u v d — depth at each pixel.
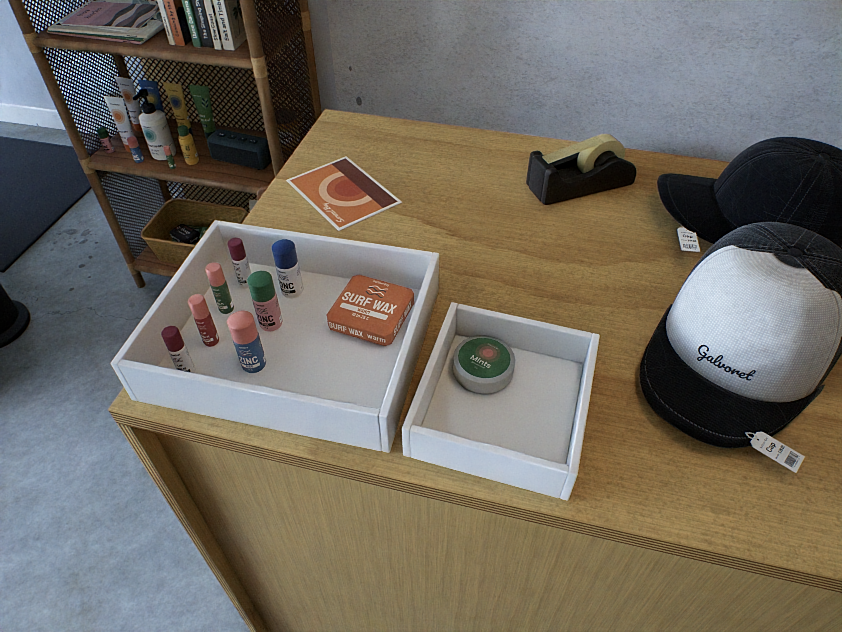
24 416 1.784
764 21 1.379
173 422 0.632
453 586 0.805
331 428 0.598
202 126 1.843
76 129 1.723
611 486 0.581
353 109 1.807
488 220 0.856
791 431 0.621
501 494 0.576
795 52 1.407
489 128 1.741
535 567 0.702
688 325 0.648
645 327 0.719
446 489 0.580
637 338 0.707
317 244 0.740
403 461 0.601
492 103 1.686
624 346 0.699
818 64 1.412
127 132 1.782
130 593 1.442
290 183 0.916
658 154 0.968
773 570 0.536
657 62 1.502
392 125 1.031
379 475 0.593
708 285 0.626
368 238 0.831
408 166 0.947
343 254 0.742
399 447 0.611
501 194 0.897
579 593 0.723
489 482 0.585
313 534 0.799
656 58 1.496
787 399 0.628
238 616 1.408
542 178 0.857
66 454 1.698
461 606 0.850
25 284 2.164
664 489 0.579
